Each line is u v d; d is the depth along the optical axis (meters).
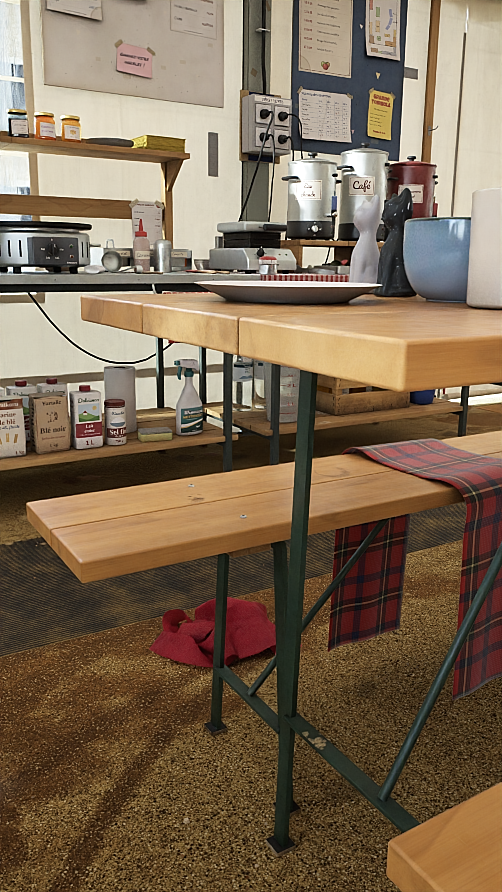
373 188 3.058
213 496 1.082
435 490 1.125
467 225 0.667
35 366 2.990
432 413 3.136
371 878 0.992
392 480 1.174
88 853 1.027
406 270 0.728
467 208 4.014
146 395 3.272
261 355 0.478
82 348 3.075
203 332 0.543
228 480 1.162
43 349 2.992
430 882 0.413
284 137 3.127
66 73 2.784
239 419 2.898
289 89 3.304
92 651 1.558
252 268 2.661
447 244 0.676
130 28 2.870
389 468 1.242
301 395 0.860
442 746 1.266
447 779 1.185
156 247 2.664
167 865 1.009
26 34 2.703
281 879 0.988
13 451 2.298
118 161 2.985
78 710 1.354
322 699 1.399
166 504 1.044
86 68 2.817
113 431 2.453
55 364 3.030
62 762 1.213
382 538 1.456
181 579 1.916
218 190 3.230
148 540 0.910
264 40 3.096
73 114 2.857
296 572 0.915
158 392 3.081
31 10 2.696
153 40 2.926
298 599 0.919
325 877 0.992
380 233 3.127
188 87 3.042
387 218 0.800
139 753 1.238
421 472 1.213
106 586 1.872
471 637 1.197
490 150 4.014
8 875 0.988
